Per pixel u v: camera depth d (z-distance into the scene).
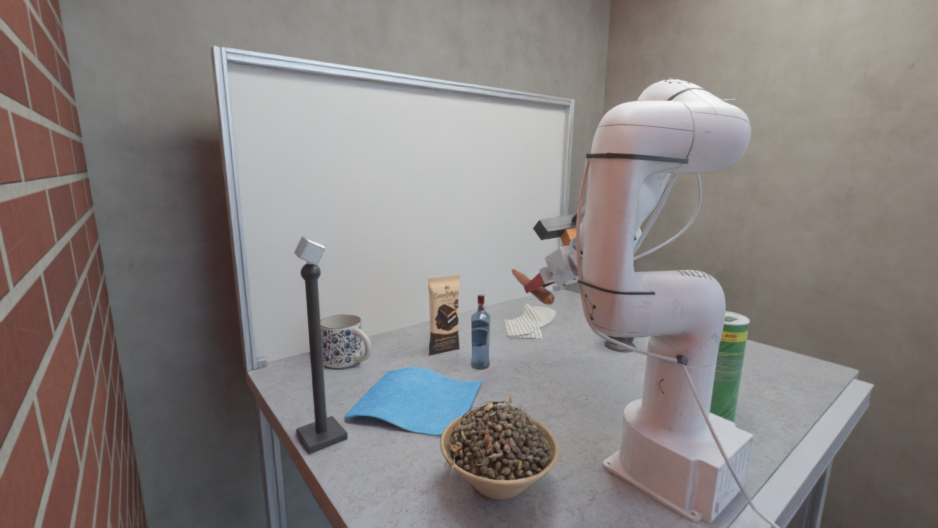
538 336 1.064
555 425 0.705
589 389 0.820
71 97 0.730
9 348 0.247
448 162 1.129
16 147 0.327
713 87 1.354
